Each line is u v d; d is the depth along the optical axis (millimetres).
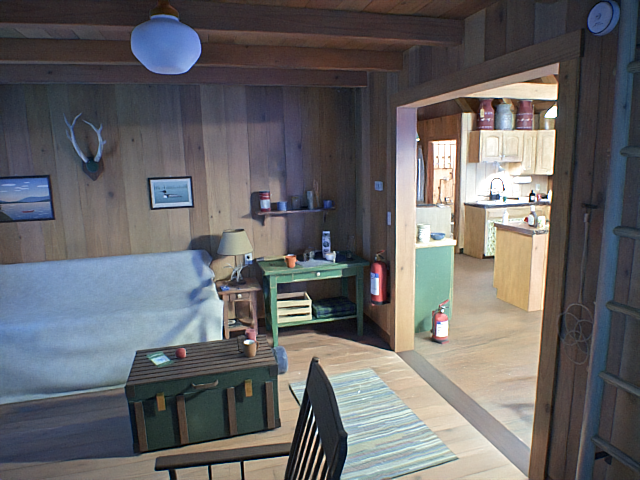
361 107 4255
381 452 2531
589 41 1759
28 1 1966
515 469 2355
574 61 1819
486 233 7134
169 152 4010
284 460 2493
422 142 8678
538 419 2187
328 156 4437
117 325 3321
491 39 2344
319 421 1310
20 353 3142
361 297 4177
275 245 4441
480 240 7272
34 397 3213
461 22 2580
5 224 3731
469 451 2520
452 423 2798
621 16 1458
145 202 4025
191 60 1664
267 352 2862
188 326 3419
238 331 4448
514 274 4948
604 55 1699
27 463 2487
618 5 1618
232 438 2707
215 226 4242
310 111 4308
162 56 1582
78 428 2831
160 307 3516
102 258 3916
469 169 7535
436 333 4027
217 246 4280
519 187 7890
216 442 2670
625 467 1736
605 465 1830
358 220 4574
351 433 2715
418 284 4196
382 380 3382
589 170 1814
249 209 4306
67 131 3746
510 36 2201
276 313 3966
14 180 3687
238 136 4158
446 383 3302
